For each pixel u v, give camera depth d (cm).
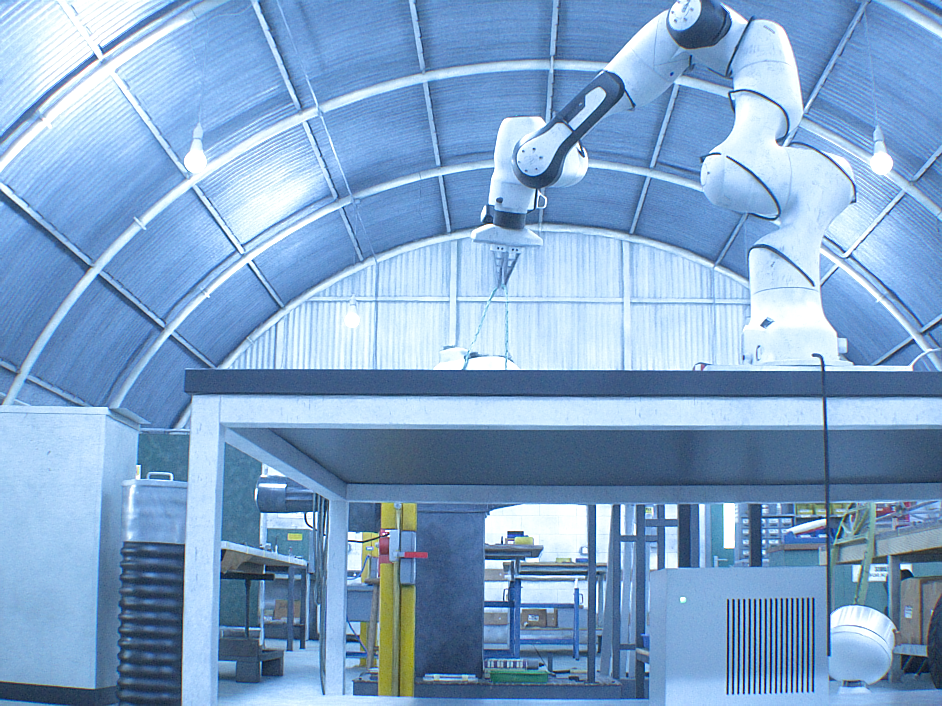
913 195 1032.8
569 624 1099.0
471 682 453.4
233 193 1173.5
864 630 439.9
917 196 1030.9
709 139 1201.0
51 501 462.9
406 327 1539.0
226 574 790.5
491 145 1295.5
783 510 1168.8
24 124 821.9
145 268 1162.7
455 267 1543.3
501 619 1449.8
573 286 1542.9
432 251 1557.2
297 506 511.1
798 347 169.8
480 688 450.6
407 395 169.0
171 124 979.1
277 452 210.2
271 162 1157.8
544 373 167.5
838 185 184.2
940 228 1074.5
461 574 486.7
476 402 168.2
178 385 1460.3
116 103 894.3
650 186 1377.2
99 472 464.5
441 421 167.9
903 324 1257.2
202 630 163.8
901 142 1003.6
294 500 509.2
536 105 1191.4
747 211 187.3
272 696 554.0
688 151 1247.8
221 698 528.5
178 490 460.3
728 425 165.9
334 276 1536.1
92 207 992.3
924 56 871.0
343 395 169.4
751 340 180.5
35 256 963.7
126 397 1326.0
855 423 164.9
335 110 1115.2
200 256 1243.5
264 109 1051.7
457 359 236.7
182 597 455.5
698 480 276.0
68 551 458.8
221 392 169.3
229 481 987.4
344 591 286.7
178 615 452.8
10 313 984.2
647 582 495.5
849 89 980.3
